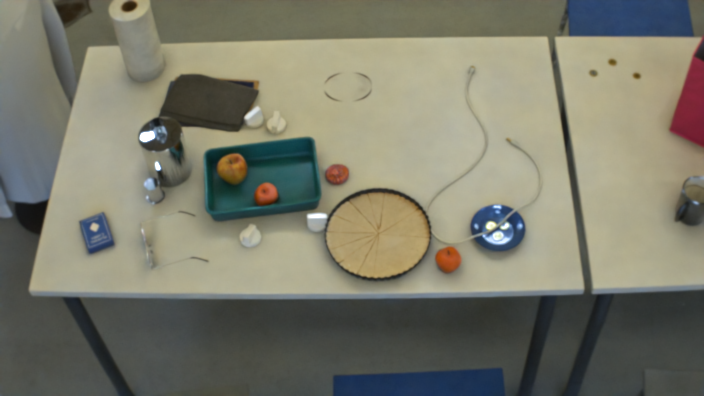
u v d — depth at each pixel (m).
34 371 2.871
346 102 2.520
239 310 2.992
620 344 2.862
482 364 2.846
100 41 3.758
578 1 3.133
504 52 2.611
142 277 2.212
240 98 2.519
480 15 3.760
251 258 2.236
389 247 2.225
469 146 2.416
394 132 2.452
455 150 2.409
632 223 2.253
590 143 2.407
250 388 2.825
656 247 2.208
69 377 2.857
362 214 2.285
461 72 2.571
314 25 3.758
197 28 3.776
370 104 2.513
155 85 2.585
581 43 2.624
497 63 2.587
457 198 2.319
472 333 2.912
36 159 2.921
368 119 2.482
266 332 2.941
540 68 2.571
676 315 2.912
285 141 2.384
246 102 2.510
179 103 2.517
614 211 2.277
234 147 2.377
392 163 2.392
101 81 2.604
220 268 2.221
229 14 3.817
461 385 2.317
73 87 3.112
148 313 2.993
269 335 2.934
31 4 2.672
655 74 2.545
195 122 2.487
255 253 2.244
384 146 2.426
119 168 2.414
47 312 3.003
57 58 3.000
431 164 2.385
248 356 2.891
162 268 2.226
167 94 2.552
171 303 3.014
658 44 2.614
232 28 3.767
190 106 2.509
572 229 2.250
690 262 2.178
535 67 2.574
